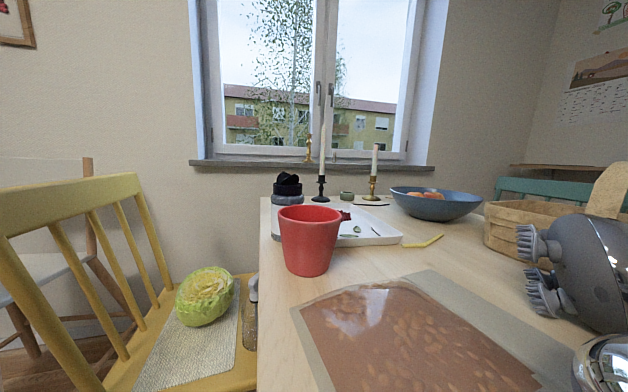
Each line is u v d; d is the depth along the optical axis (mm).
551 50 1320
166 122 866
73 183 386
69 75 760
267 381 156
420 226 542
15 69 721
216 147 1075
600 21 1128
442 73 1160
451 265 342
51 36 728
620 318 178
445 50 1137
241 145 1104
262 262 331
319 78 1142
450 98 1205
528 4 1219
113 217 883
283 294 256
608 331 191
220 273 600
